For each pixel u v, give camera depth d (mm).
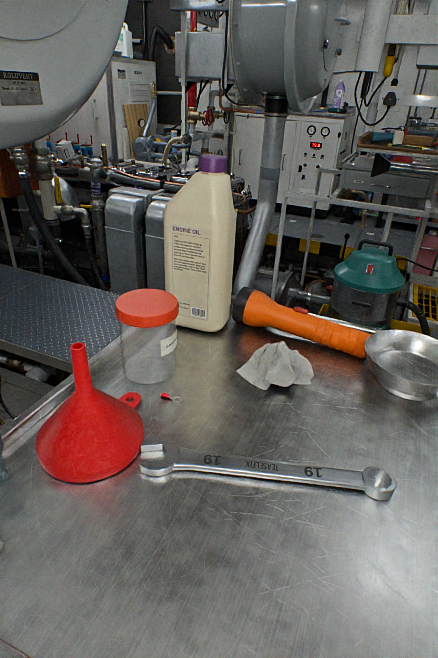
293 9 1515
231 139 4305
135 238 2421
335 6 1677
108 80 3366
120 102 3548
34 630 267
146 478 373
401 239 3436
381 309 1799
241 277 2297
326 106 3810
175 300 473
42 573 298
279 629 275
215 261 533
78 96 564
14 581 292
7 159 2261
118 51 3394
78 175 2736
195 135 3416
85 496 354
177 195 517
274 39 1661
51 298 2193
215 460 385
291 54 1609
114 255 2523
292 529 338
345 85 3701
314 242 3088
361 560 319
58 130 3765
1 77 452
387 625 281
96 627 270
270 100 2073
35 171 2276
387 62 1584
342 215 3913
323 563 315
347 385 509
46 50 496
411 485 383
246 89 1888
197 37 2519
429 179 1910
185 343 570
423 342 548
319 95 3815
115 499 353
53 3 482
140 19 4115
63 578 295
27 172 2208
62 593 287
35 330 1913
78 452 360
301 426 442
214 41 2493
